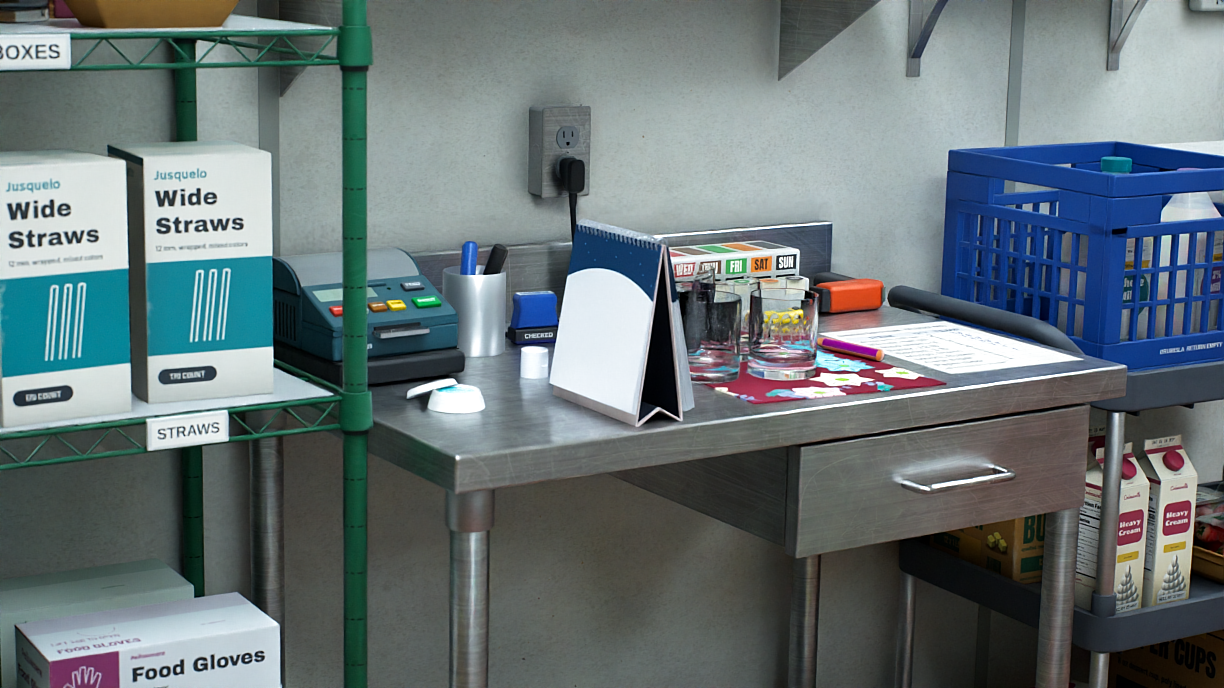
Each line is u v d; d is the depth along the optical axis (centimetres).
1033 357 266.6
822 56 306.2
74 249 204.9
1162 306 302.0
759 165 303.5
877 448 243.9
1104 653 289.4
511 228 283.0
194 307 214.8
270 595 264.5
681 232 295.4
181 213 212.5
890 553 330.1
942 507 251.1
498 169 280.4
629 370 227.1
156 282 212.5
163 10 206.5
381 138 270.3
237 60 258.0
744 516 247.8
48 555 255.8
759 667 319.6
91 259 206.1
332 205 268.2
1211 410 364.8
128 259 217.0
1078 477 262.7
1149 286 294.0
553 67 282.2
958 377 254.4
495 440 219.7
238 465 267.4
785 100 304.0
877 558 328.8
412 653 286.0
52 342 205.1
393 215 273.1
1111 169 312.4
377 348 243.4
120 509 259.8
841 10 288.8
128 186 215.0
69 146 248.6
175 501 263.6
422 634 286.4
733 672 317.0
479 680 222.8
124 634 219.3
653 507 303.7
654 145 293.1
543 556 294.9
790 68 299.1
